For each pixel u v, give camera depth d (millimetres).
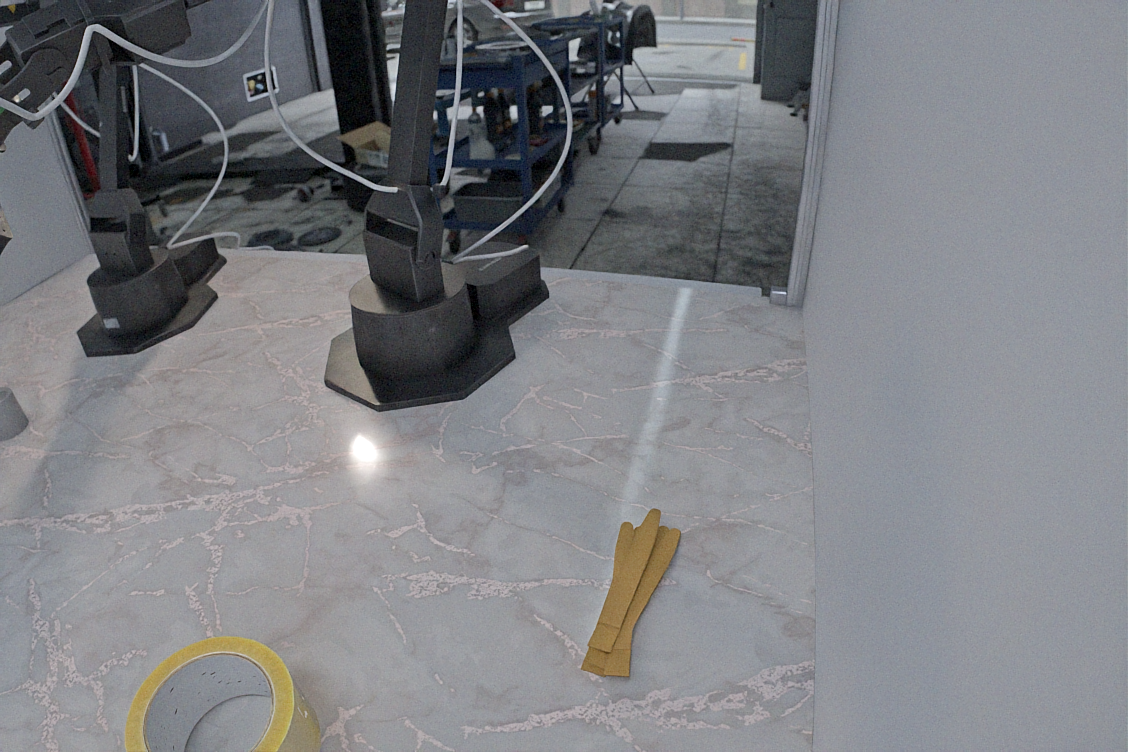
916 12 275
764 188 3530
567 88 2948
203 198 4028
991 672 140
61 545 454
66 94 319
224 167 819
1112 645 93
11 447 566
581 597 420
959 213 215
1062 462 125
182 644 383
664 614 405
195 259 874
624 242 2895
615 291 793
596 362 661
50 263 975
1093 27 115
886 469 285
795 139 4547
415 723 343
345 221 3343
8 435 576
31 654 362
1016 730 119
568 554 453
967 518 178
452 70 2389
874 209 371
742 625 393
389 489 515
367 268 890
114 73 660
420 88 547
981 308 188
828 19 561
